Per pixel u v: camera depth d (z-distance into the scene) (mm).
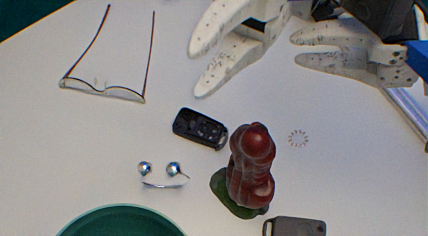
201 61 586
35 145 562
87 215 424
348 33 296
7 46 607
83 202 538
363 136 549
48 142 562
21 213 538
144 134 559
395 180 532
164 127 561
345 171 537
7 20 1705
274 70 578
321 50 585
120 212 435
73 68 586
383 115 556
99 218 438
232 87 573
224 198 522
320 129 553
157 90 576
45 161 555
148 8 614
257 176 432
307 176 537
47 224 533
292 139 551
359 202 526
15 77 592
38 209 538
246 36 302
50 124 569
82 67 591
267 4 255
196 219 527
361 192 529
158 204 534
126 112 569
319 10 302
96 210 423
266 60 583
